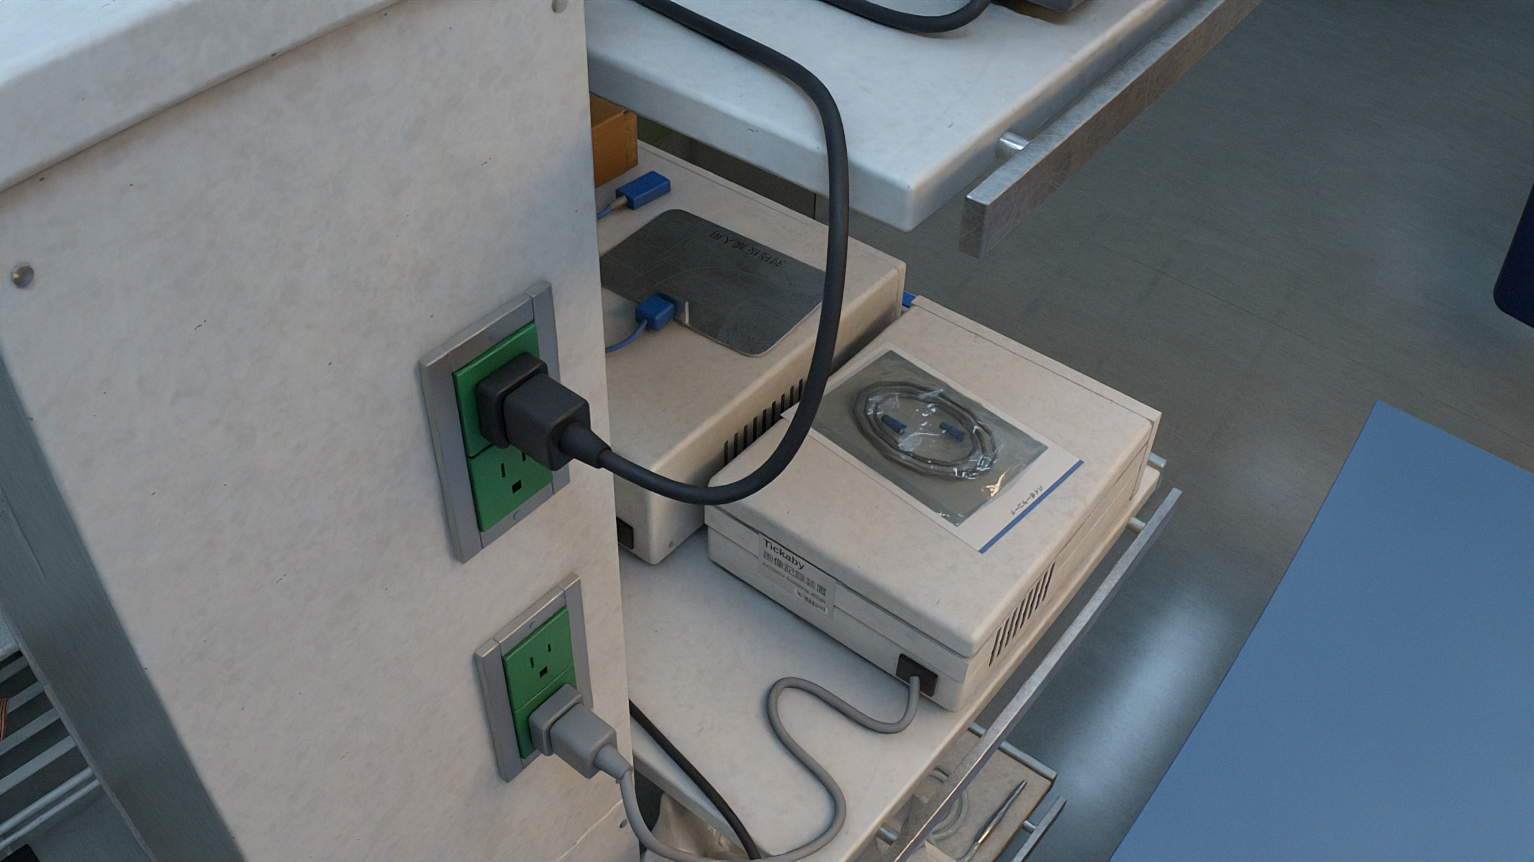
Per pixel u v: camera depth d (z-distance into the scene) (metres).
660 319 1.057
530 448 0.532
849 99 0.519
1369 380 2.748
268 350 0.450
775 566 0.955
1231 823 1.186
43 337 0.375
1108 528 1.040
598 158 1.222
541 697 0.683
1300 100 3.769
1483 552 1.440
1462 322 2.901
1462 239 3.178
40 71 0.333
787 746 0.883
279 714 0.533
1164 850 1.170
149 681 0.469
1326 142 3.571
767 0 0.594
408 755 0.622
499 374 0.537
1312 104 3.750
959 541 0.909
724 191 1.232
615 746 0.683
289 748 0.547
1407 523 1.488
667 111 0.542
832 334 0.477
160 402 0.421
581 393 0.610
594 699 0.748
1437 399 2.687
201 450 0.444
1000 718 0.902
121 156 0.373
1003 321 2.949
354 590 0.540
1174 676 2.155
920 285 3.061
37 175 0.353
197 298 0.417
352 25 0.421
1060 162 0.504
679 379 1.023
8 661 2.209
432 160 0.476
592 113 1.219
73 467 0.402
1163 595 2.301
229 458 0.456
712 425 0.988
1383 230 3.214
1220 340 2.875
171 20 0.359
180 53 0.366
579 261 0.568
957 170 0.494
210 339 0.428
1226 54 4.004
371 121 0.445
